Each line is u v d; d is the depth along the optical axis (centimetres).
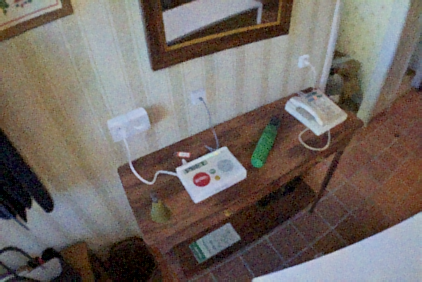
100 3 55.7
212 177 76.9
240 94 101.6
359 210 149.8
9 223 79.8
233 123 100.9
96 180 90.8
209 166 80.1
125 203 107.2
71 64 61.5
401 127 204.7
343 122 97.4
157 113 86.8
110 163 89.4
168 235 68.0
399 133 199.1
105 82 70.1
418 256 51.0
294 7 86.6
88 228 104.9
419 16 145.6
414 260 50.5
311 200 138.2
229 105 102.3
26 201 67.0
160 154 91.0
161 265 135.5
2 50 49.1
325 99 101.5
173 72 79.9
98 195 95.9
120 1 58.0
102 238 114.6
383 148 187.7
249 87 101.7
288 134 94.3
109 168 90.6
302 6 88.1
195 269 114.8
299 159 84.9
